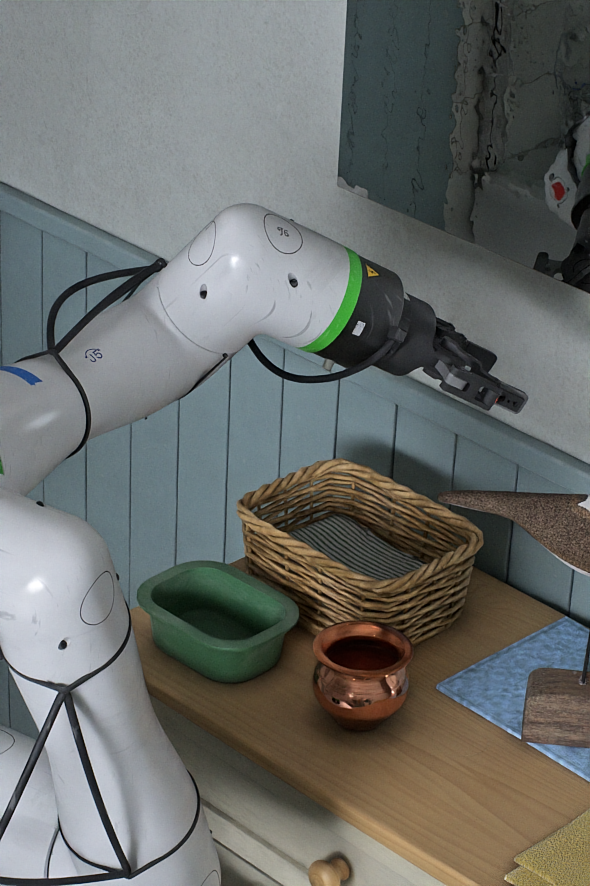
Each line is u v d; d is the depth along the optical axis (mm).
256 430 2916
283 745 2360
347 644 2409
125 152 2950
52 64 3004
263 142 2756
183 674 2464
